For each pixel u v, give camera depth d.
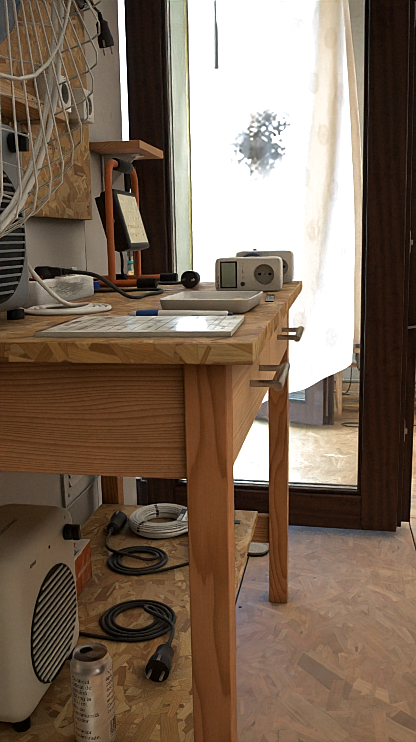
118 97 1.956
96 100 1.778
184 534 1.562
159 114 2.007
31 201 1.354
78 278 1.238
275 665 1.470
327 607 1.698
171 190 2.070
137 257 1.662
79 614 1.232
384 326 1.982
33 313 0.975
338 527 2.118
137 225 1.573
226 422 0.719
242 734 1.263
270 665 1.470
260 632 1.596
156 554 1.444
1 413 0.775
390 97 1.870
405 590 1.770
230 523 0.753
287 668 1.458
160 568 1.401
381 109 1.880
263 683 1.410
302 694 1.372
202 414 0.721
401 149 1.888
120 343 0.702
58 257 1.551
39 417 0.767
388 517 2.080
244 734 1.263
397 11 1.827
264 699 1.360
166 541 1.527
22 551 0.919
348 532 2.130
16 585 0.887
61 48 0.543
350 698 1.356
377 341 1.994
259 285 1.316
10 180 0.866
